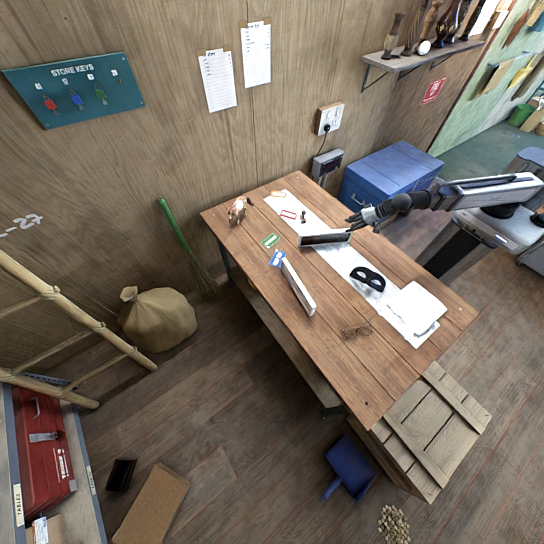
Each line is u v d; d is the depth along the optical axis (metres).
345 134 1.739
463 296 1.991
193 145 1.129
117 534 1.131
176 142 1.074
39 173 0.865
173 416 1.465
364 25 1.225
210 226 1.292
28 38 0.653
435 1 1.262
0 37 0.626
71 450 1.284
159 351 1.600
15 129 0.755
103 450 1.365
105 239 1.194
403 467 1.084
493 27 1.834
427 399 1.242
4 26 0.619
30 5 0.620
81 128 0.848
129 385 1.555
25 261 1.043
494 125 3.730
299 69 1.181
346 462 1.359
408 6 1.303
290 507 1.251
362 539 1.193
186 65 0.902
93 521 1.137
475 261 1.461
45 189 0.908
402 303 1.044
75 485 1.191
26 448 1.076
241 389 1.558
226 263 1.783
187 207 1.356
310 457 1.370
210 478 1.308
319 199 1.439
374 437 1.184
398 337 0.971
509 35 2.073
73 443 1.301
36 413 1.212
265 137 1.341
